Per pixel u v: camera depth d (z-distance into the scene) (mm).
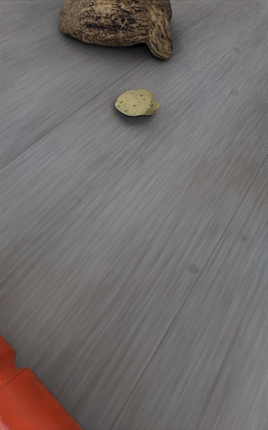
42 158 172
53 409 103
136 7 214
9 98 187
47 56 213
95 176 175
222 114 229
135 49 241
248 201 195
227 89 246
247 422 133
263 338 154
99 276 148
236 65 266
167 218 174
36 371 123
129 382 130
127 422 123
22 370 106
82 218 161
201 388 136
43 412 100
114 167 181
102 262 152
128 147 191
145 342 139
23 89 193
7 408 98
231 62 267
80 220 160
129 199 173
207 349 145
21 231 149
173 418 127
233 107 237
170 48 233
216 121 224
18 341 127
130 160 187
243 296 162
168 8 245
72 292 142
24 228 151
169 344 141
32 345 128
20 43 213
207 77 247
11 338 127
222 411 133
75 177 171
